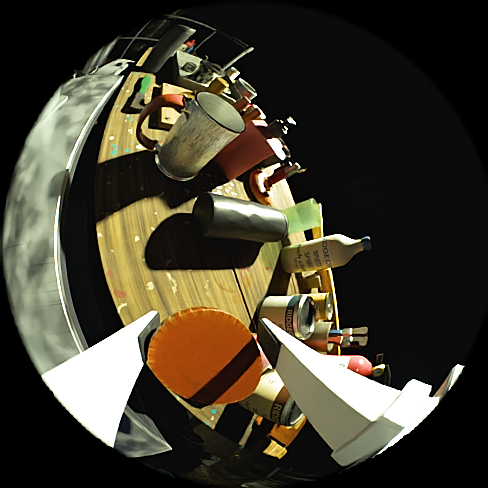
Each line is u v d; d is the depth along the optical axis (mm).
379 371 155
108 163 134
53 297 52
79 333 76
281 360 60
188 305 198
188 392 54
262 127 225
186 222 226
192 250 224
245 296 285
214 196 195
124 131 148
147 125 183
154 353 50
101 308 404
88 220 423
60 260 76
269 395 164
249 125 217
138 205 170
